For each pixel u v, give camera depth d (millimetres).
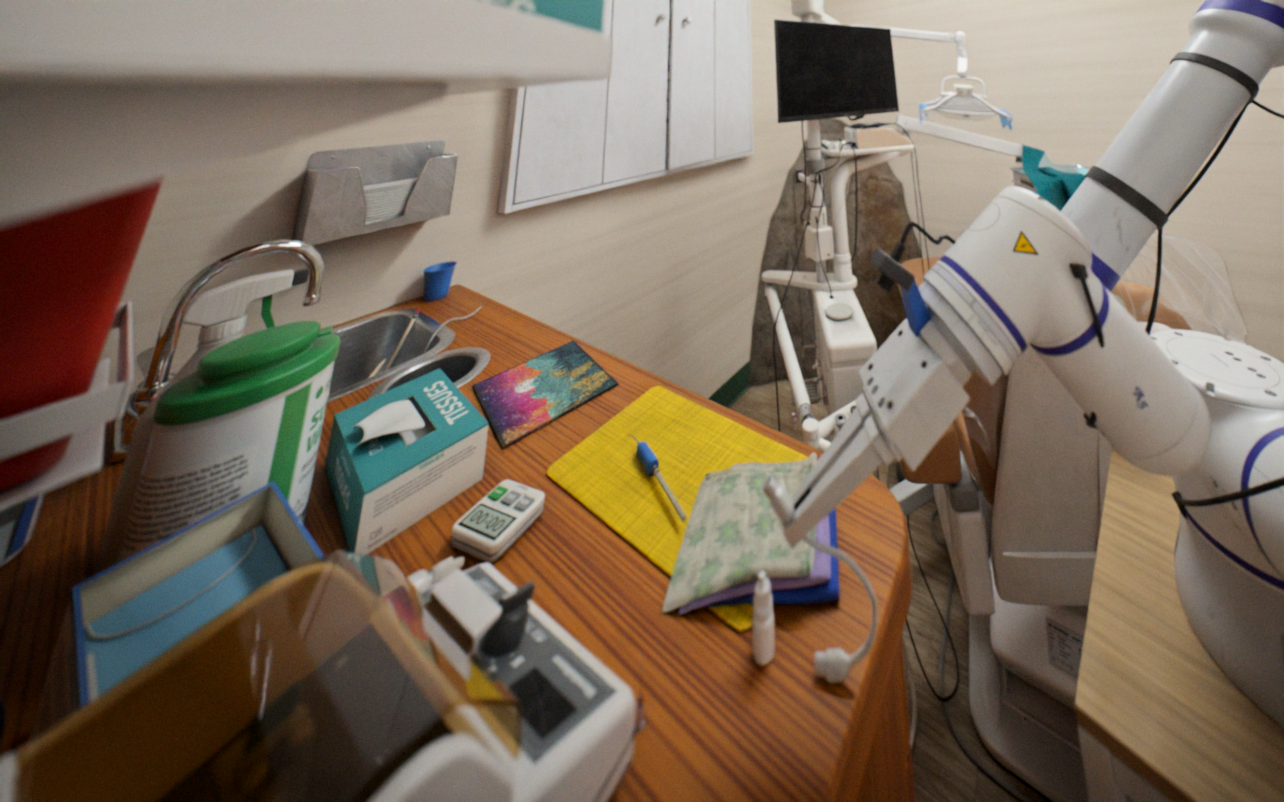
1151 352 379
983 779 815
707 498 471
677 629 361
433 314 957
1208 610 470
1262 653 429
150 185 334
